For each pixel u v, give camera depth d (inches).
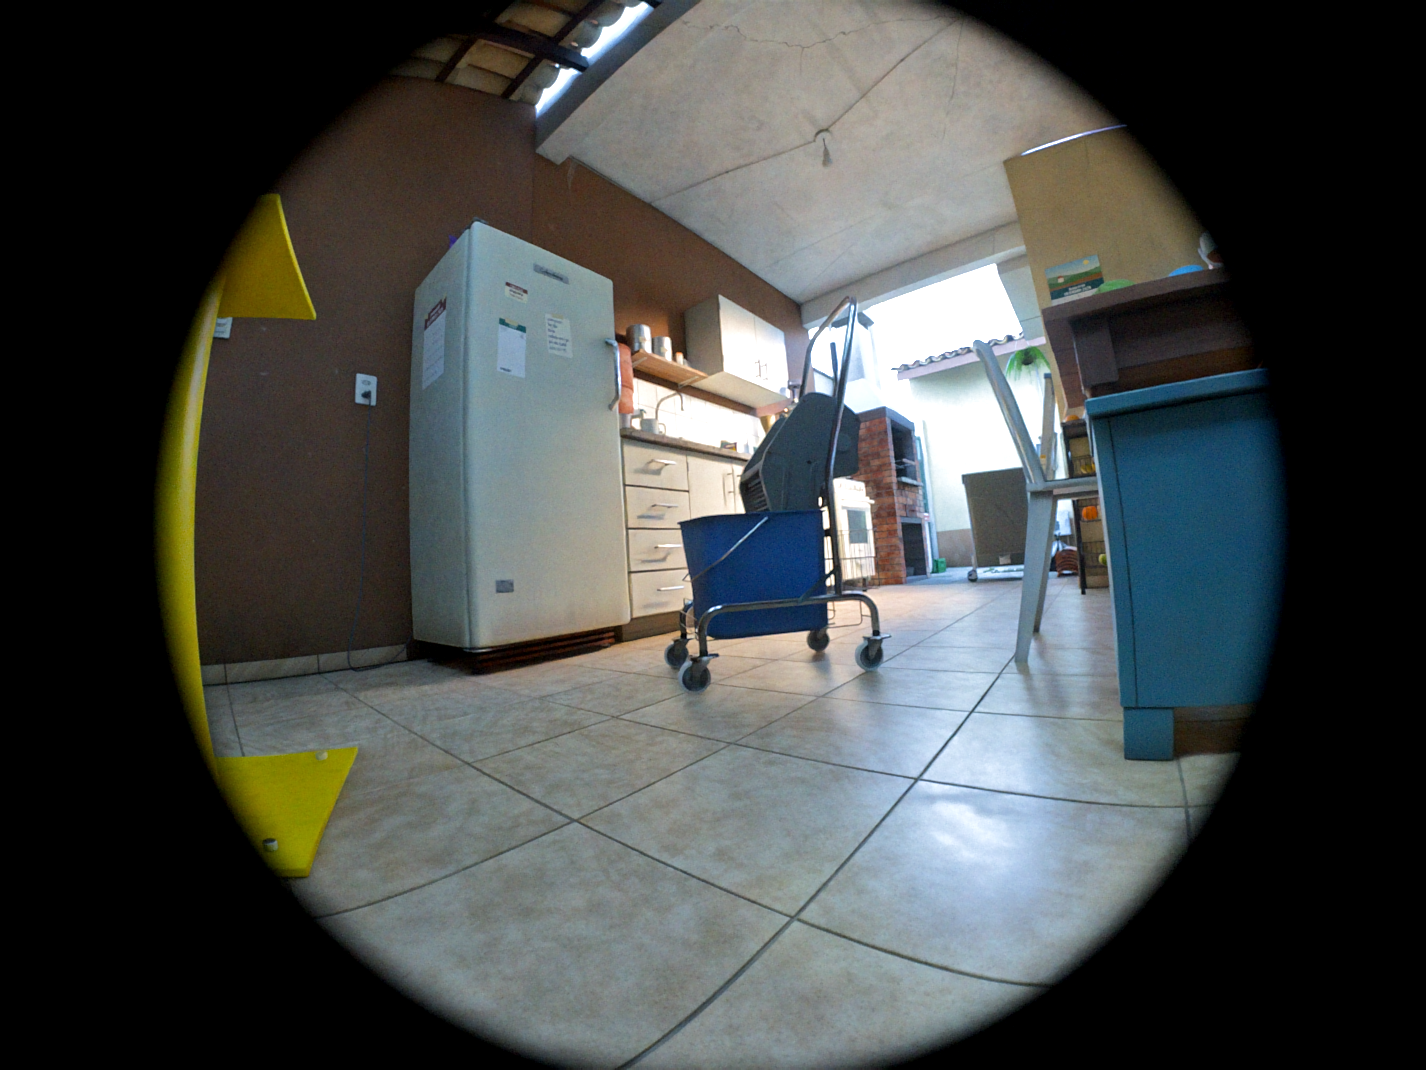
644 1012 10.78
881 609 99.05
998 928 12.47
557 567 65.15
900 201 127.12
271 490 59.01
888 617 85.77
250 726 35.42
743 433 144.45
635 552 79.14
